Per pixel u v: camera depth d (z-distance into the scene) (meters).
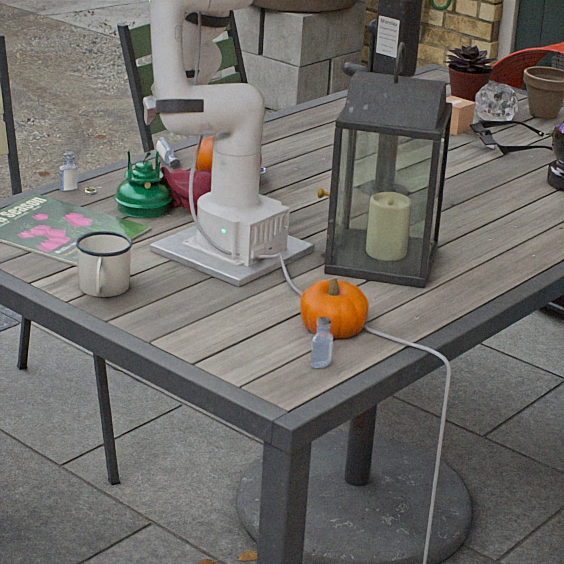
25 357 3.463
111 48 6.113
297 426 1.887
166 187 2.520
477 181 2.764
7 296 2.227
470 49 3.198
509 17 5.295
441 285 2.316
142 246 2.391
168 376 2.015
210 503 3.005
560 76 3.178
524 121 3.136
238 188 2.300
